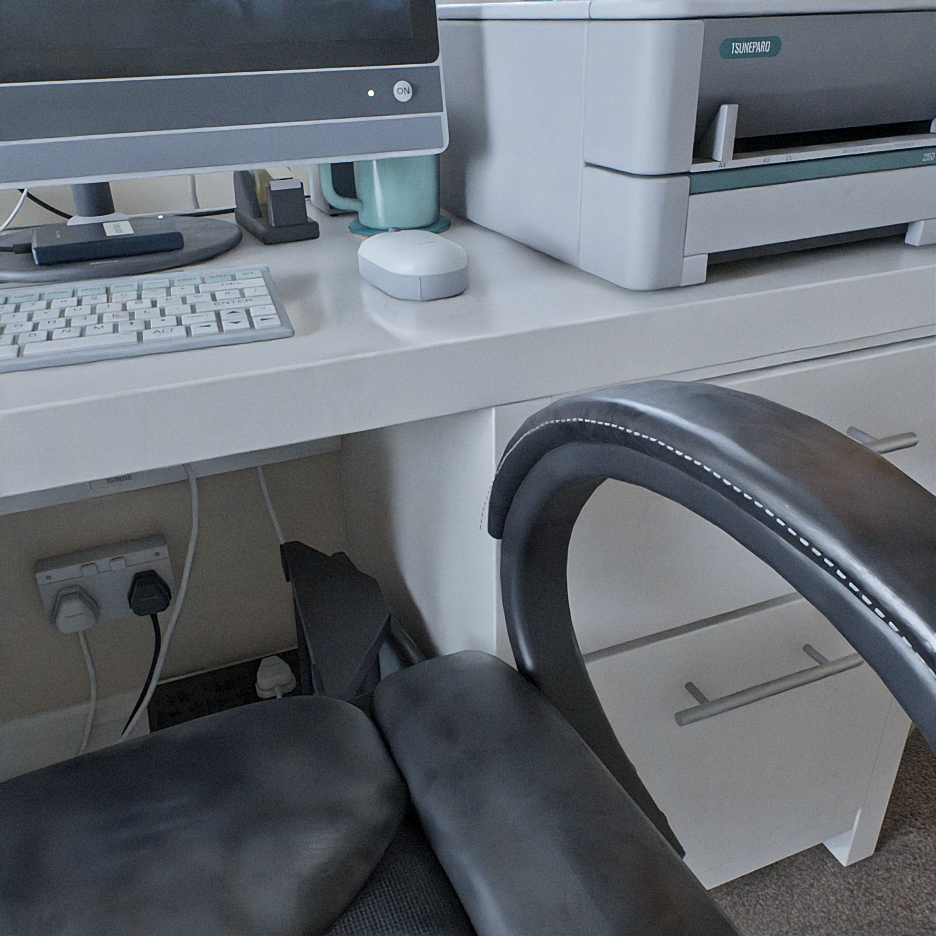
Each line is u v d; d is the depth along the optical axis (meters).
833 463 0.334
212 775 0.504
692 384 0.424
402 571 0.892
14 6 0.583
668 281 0.607
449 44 0.774
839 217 0.650
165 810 0.482
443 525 0.725
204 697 1.105
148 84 0.625
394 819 0.493
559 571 0.594
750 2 0.544
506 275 0.663
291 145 0.669
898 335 0.684
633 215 0.585
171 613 1.126
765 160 0.599
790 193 0.620
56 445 0.473
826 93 0.603
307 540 1.156
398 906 0.446
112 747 0.538
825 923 0.966
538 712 0.542
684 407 0.386
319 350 0.526
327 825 0.474
